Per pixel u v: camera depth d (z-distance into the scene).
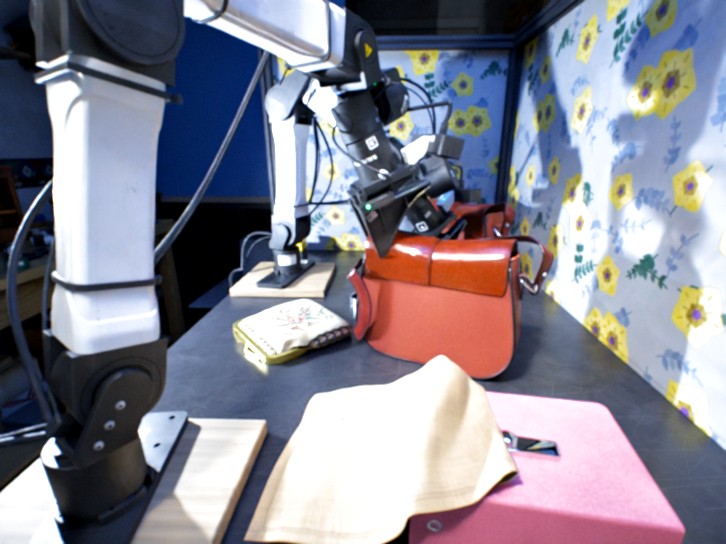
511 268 0.454
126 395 0.271
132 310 0.276
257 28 0.327
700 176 0.424
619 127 0.572
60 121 0.240
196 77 1.674
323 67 0.409
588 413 0.346
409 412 0.350
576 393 0.482
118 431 0.271
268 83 1.018
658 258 0.488
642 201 0.519
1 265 1.037
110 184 0.254
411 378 0.413
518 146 1.006
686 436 0.409
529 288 0.460
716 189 0.403
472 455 0.295
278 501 0.332
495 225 0.785
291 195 0.796
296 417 0.439
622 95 0.565
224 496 0.319
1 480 1.012
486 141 1.074
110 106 0.242
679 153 0.455
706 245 0.415
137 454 0.304
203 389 0.492
